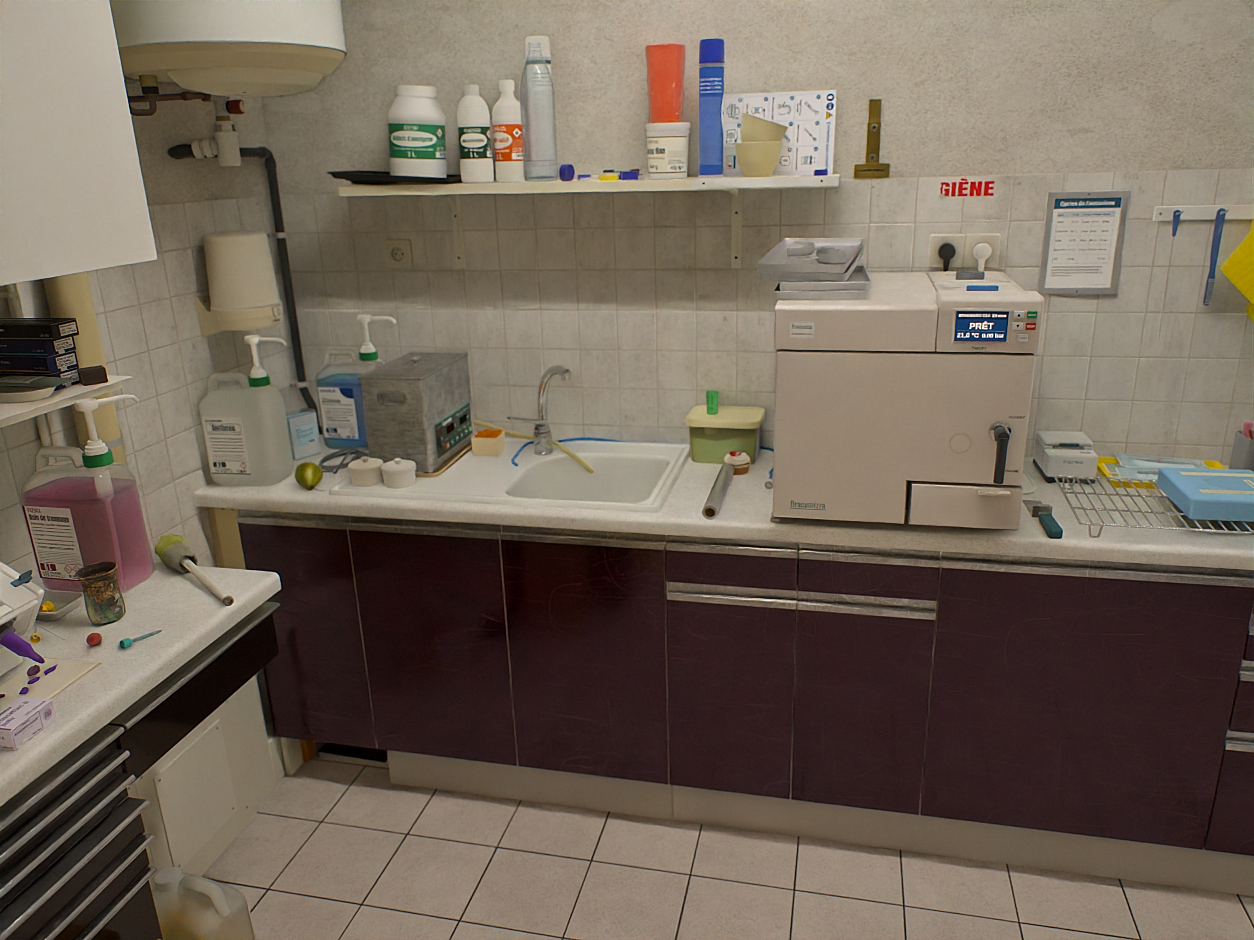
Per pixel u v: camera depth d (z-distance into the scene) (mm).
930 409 1881
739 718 2254
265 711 2745
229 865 2351
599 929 2117
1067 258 2254
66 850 1429
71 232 1573
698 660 2229
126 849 1530
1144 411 2327
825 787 2260
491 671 2379
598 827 2437
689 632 2211
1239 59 2058
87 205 1603
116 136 1659
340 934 2129
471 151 2356
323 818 2509
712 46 2163
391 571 2352
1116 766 2070
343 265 2701
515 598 2292
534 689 2366
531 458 2530
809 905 2163
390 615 2396
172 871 1947
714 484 2224
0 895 1292
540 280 2579
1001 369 1825
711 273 2465
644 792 2444
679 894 2208
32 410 1669
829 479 1976
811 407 1936
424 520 2302
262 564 2438
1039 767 2114
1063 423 2381
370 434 2405
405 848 2387
